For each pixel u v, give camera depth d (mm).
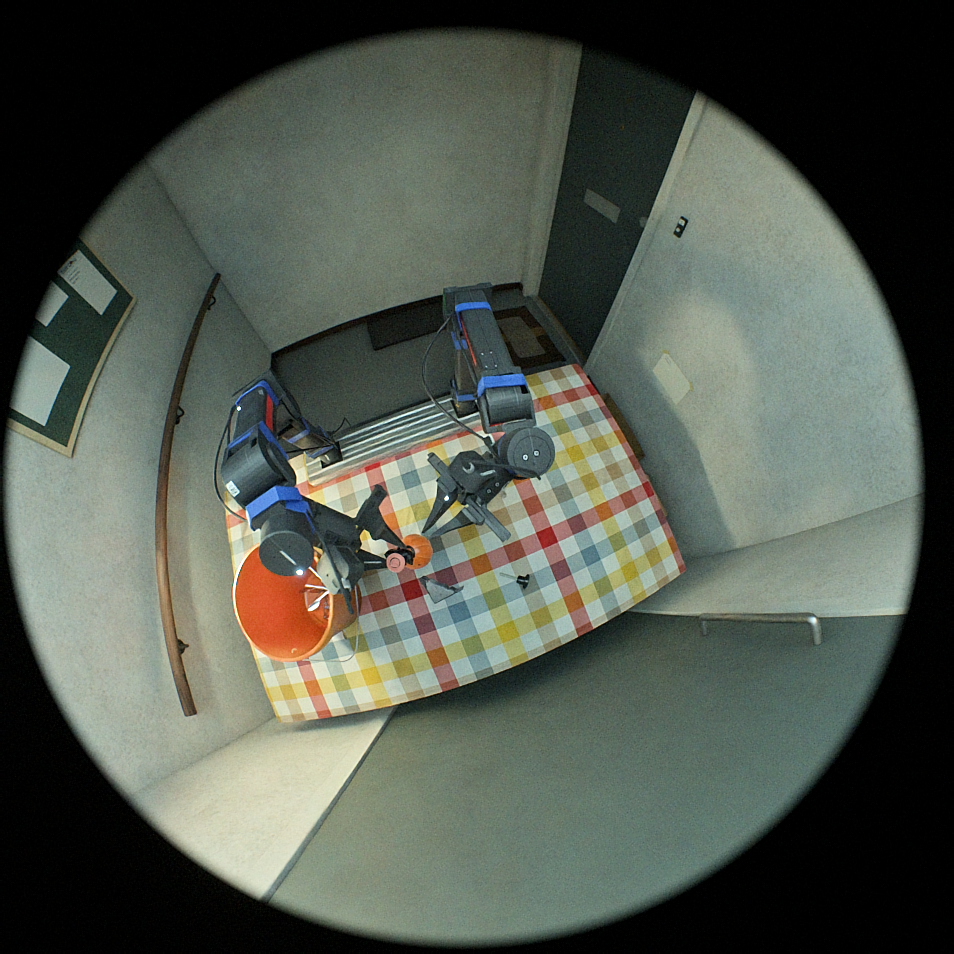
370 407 1782
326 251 1379
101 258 338
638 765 238
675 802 149
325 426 1749
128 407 569
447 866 157
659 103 379
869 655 113
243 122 466
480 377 435
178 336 841
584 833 163
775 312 502
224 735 548
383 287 1813
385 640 737
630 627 810
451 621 754
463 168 1107
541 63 496
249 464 273
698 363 925
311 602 761
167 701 426
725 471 958
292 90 429
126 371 553
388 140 841
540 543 817
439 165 1060
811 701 140
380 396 1806
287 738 616
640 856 106
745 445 820
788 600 375
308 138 686
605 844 137
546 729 438
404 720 673
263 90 373
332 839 203
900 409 215
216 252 1011
